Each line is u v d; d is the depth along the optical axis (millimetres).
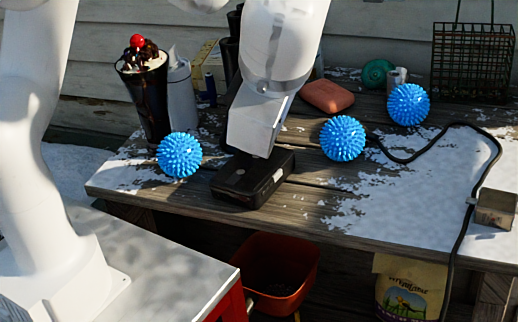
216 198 826
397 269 1177
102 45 1335
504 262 665
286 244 1245
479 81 928
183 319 688
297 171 857
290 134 939
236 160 841
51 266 662
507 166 809
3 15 1399
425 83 1028
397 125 932
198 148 850
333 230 746
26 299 637
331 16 1076
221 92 1067
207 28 1206
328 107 957
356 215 764
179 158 835
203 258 770
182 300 713
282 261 1272
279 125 622
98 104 1464
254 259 1266
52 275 663
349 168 849
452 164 828
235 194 791
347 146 825
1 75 643
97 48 1345
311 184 831
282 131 949
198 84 1084
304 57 530
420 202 769
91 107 1477
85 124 1517
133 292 732
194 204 820
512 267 662
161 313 699
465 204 755
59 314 653
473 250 686
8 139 568
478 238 702
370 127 931
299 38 504
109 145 1339
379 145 864
